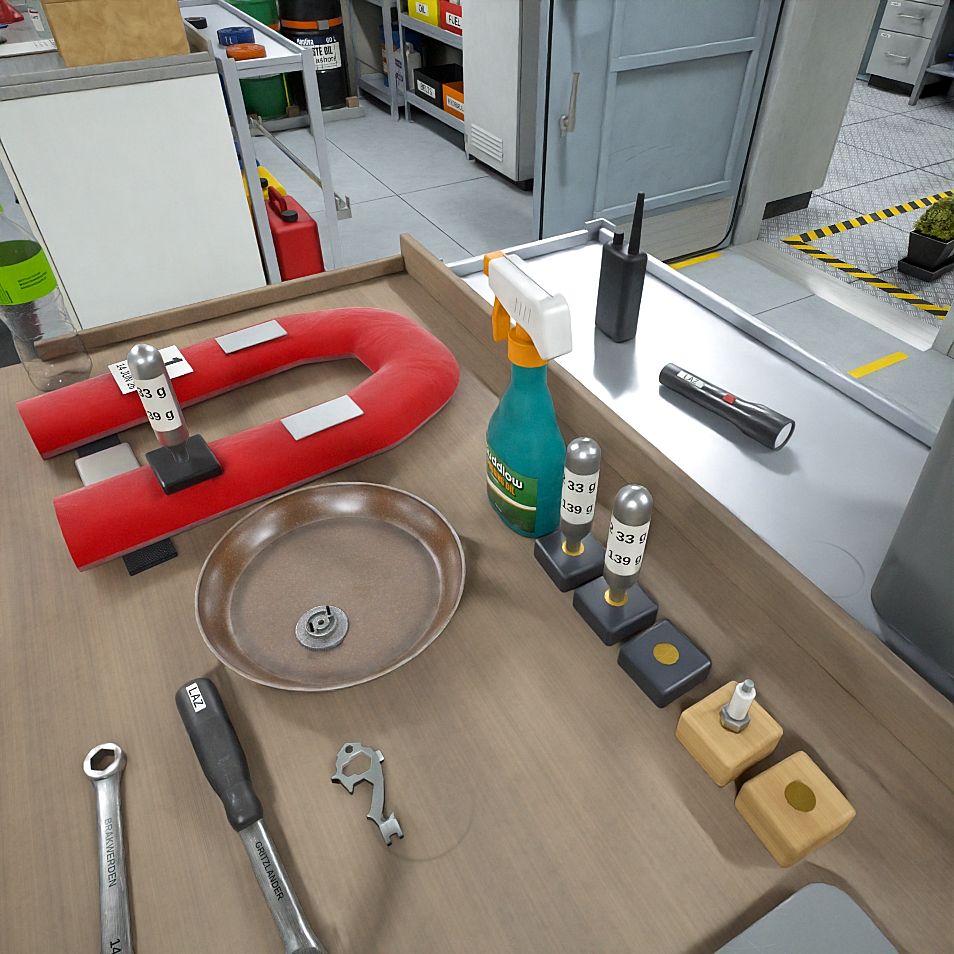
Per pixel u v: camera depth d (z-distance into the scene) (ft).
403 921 1.323
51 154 6.229
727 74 8.299
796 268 9.545
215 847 1.423
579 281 3.406
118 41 6.040
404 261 3.254
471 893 1.357
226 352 2.507
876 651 1.556
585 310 3.200
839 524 2.203
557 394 2.408
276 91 13.924
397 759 1.554
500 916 1.328
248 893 1.360
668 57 7.717
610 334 3.001
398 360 2.482
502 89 10.937
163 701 1.664
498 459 1.940
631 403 2.678
